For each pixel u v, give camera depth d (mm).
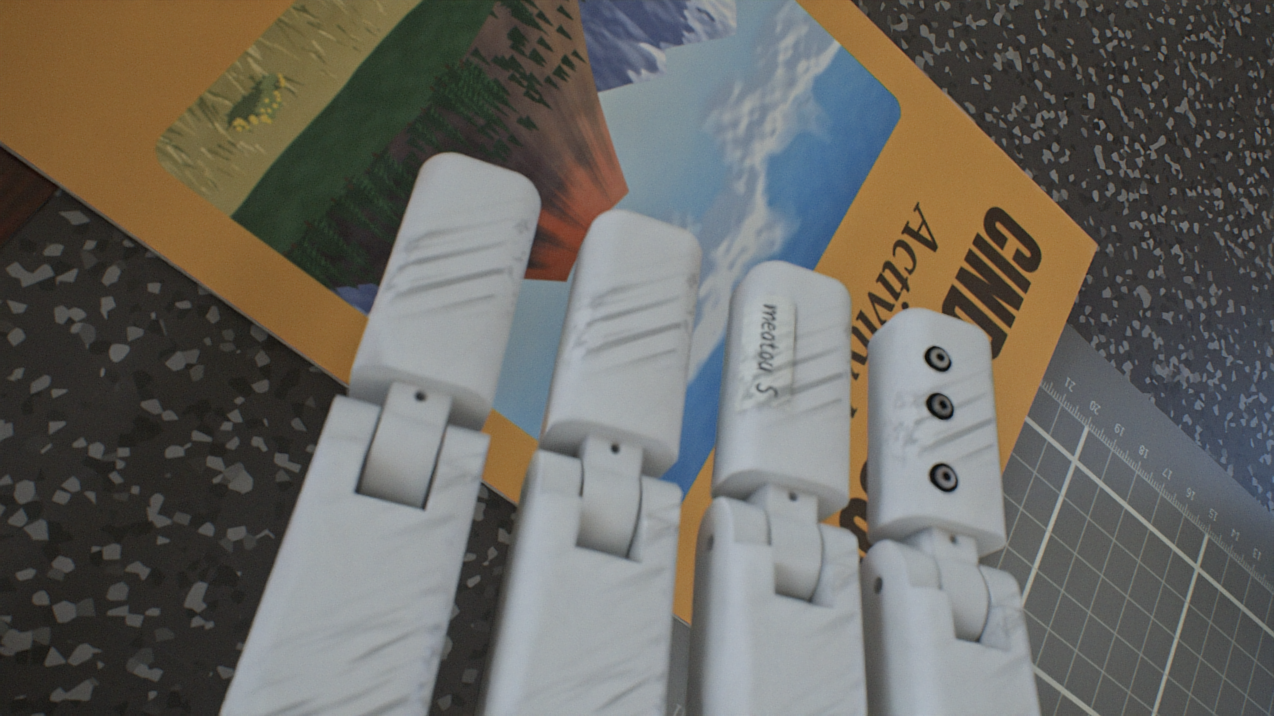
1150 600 227
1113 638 219
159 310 144
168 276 145
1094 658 216
